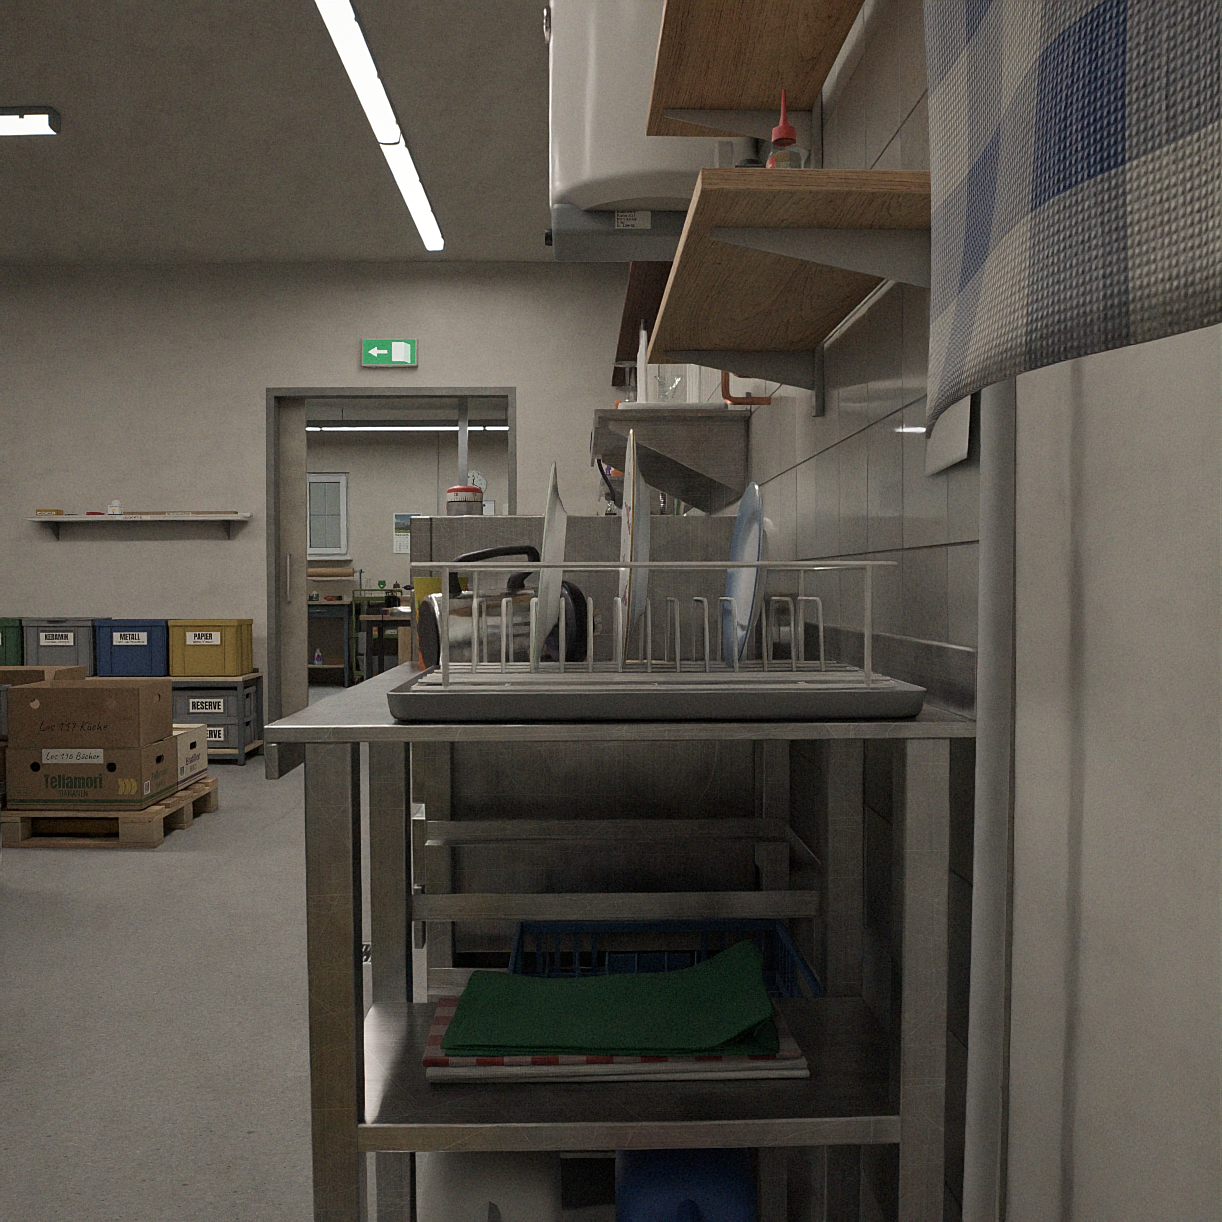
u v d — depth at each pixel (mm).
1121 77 154
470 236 6377
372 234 6322
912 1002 966
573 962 1688
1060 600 835
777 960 1693
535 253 6717
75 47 4026
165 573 6879
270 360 6868
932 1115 969
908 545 1198
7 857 4245
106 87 4368
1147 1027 700
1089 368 783
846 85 1453
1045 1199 851
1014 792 925
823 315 1394
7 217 5905
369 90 4254
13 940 3242
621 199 1850
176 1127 2120
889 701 967
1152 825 697
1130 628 727
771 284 1249
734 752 1783
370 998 2813
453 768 1726
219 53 4107
